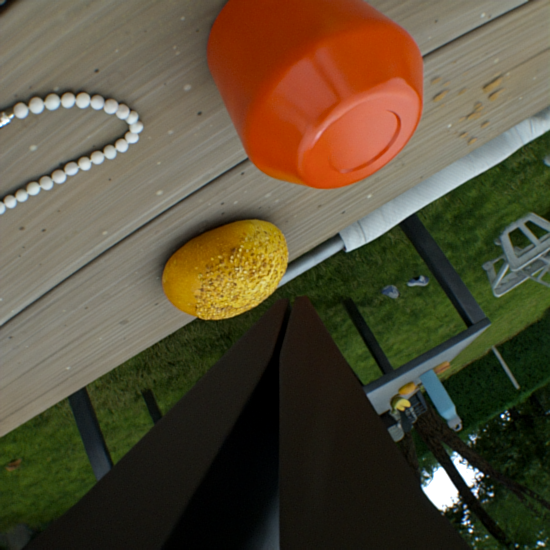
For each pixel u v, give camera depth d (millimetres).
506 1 203
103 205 207
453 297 1628
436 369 1854
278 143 140
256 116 136
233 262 252
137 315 309
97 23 134
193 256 251
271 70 128
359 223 374
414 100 138
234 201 252
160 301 308
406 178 319
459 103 267
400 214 376
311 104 128
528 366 15842
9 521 4595
